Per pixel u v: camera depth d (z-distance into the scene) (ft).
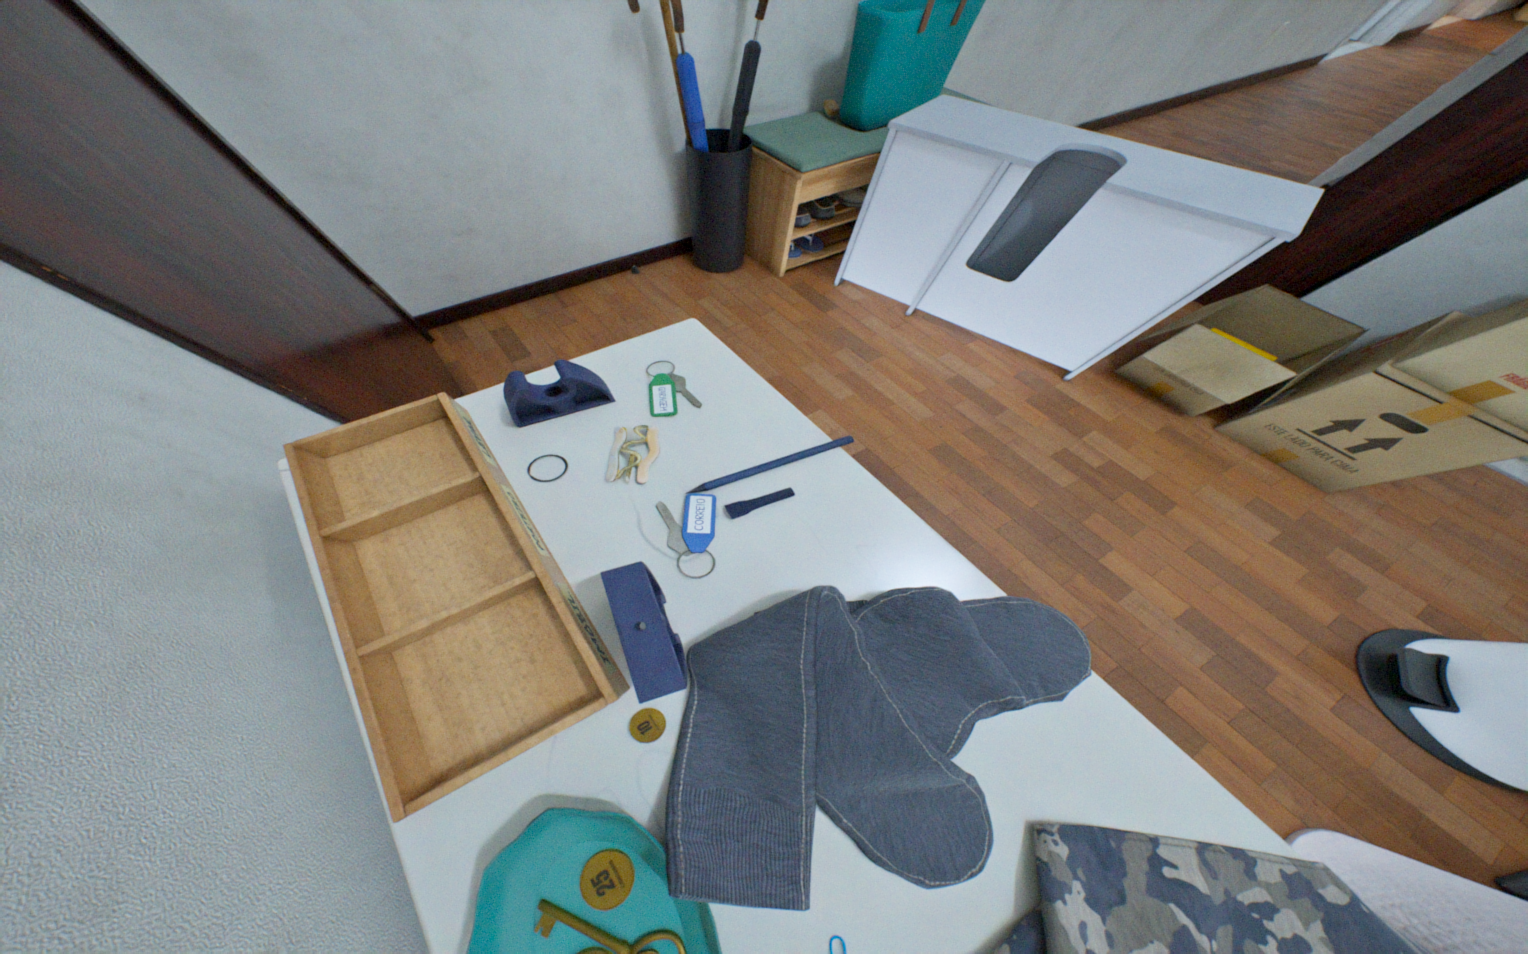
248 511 0.957
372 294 3.680
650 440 1.049
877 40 3.610
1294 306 4.051
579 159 3.996
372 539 0.912
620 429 1.069
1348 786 2.718
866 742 0.667
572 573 0.895
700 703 0.755
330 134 3.052
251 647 0.760
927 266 4.398
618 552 0.921
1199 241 3.036
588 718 0.760
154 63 2.452
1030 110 6.442
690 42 3.609
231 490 0.955
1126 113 7.700
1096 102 7.056
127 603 0.644
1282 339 4.247
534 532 0.899
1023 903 0.643
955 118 3.562
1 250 0.827
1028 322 4.257
